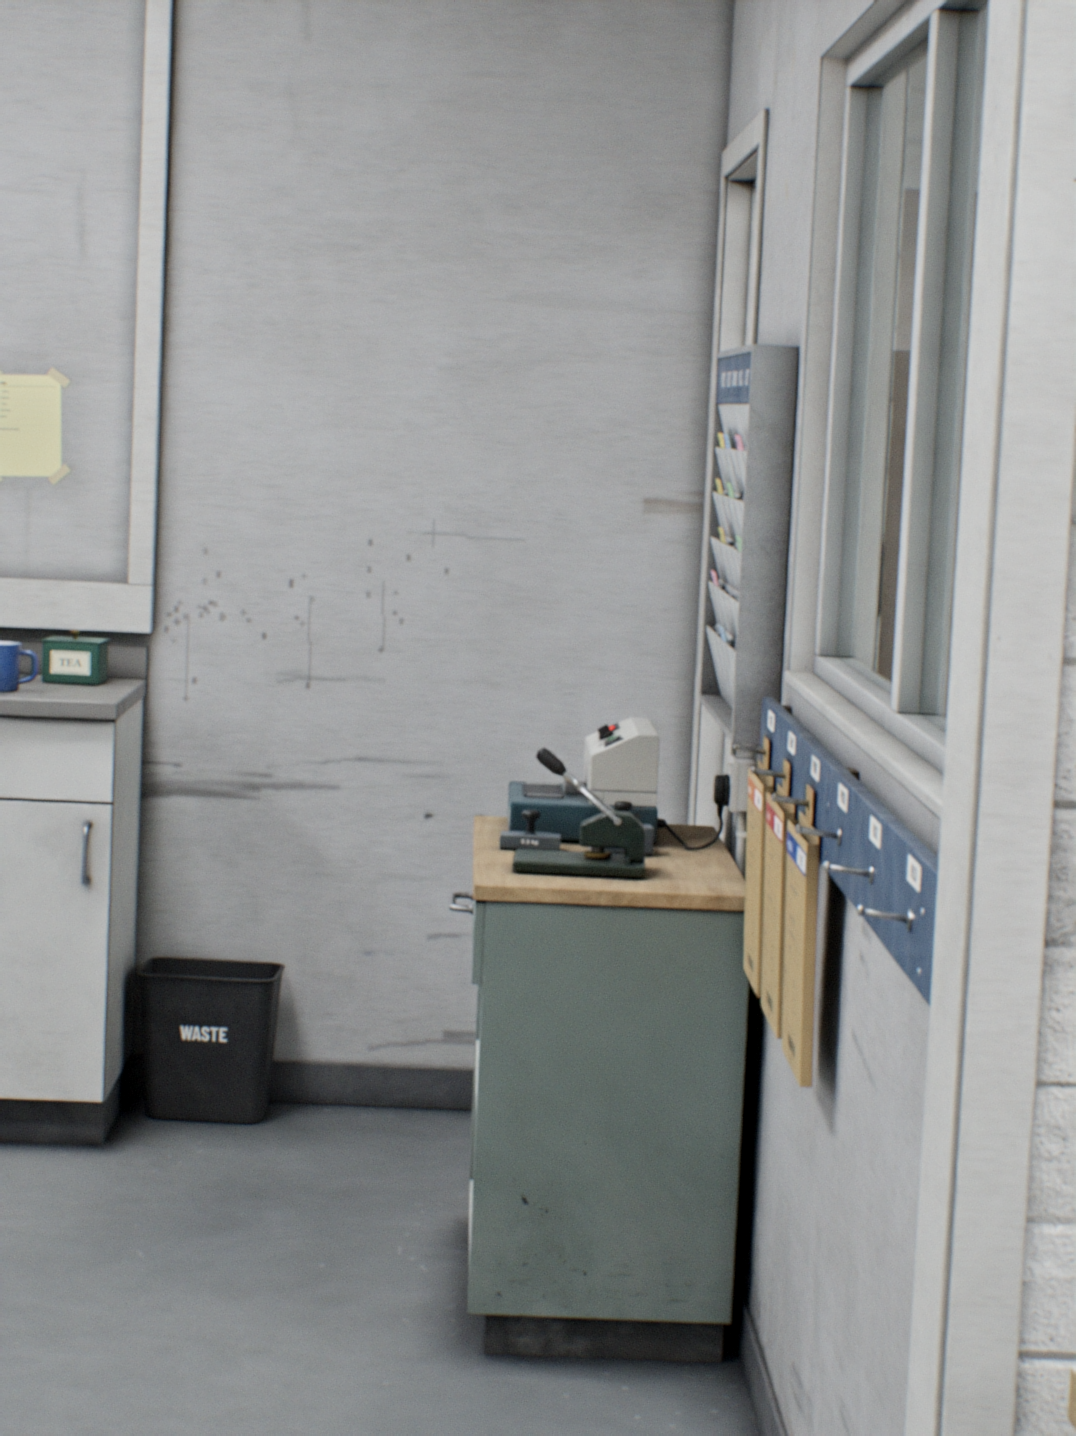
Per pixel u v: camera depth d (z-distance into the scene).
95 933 5.970
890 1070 3.410
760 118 5.450
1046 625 2.328
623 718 6.455
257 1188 5.801
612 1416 4.573
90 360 6.356
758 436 4.726
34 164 6.313
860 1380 3.544
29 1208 5.586
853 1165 3.685
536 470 6.397
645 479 6.403
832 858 3.730
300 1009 6.506
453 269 6.351
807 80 4.771
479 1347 4.880
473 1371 4.757
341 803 6.462
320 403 6.374
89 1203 5.639
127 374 6.361
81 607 6.359
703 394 6.387
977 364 2.409
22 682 6.018
